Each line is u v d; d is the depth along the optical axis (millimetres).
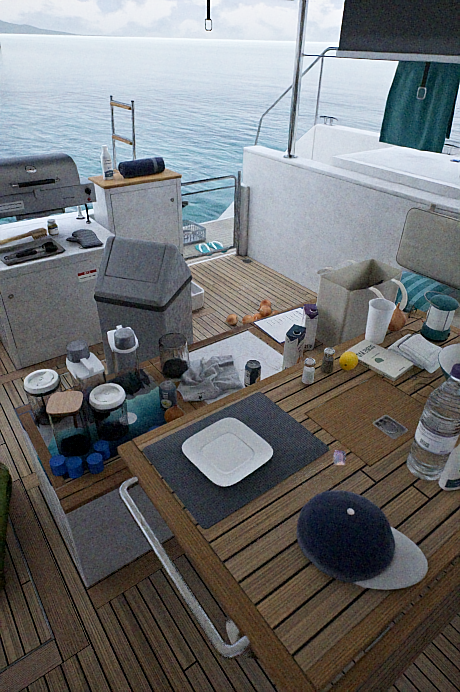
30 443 1583
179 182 3099
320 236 3309
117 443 1592
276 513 1025
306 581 898
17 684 1366
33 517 1839
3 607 1548
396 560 913
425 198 2579
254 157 3620
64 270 2535
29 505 1885
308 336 2059
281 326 2261
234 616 841
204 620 835
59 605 1558
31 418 1686
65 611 1542
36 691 1353
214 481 1071
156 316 2063
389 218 2794
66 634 1483
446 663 1438
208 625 828
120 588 1610
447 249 2490
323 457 1166
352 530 888
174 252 2051
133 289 2047
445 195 2621
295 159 3351
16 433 2223
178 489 1070
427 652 1463
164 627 1507
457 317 2347
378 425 1271
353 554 869
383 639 841
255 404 1326
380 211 2830
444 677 1406
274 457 1159
